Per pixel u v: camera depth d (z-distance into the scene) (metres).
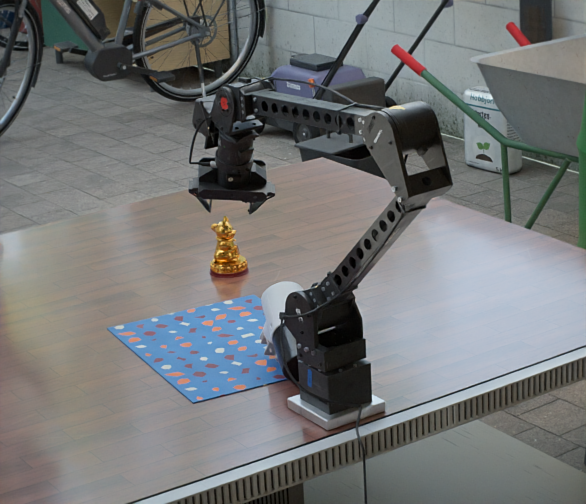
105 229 3.549
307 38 7.563
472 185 6.189
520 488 3.359
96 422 2.599
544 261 3.207
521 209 5.882
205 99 2.665
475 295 3.050
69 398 2.694
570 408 4.258
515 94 5.334
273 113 2.514
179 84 8.068
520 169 6.319
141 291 3.166
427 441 3.597
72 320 3.036
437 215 3.518
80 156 6.890
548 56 5.639
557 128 5.276
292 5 7.598
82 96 7.952
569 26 6.119
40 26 7.151
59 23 8.488
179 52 7.936
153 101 7.758
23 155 6.962
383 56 7.121
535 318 2.924
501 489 3.360
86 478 2.410
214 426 2.564
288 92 6.921
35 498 2.354
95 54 7.227
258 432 2.536
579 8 6.050
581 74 5.725
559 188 6.101
